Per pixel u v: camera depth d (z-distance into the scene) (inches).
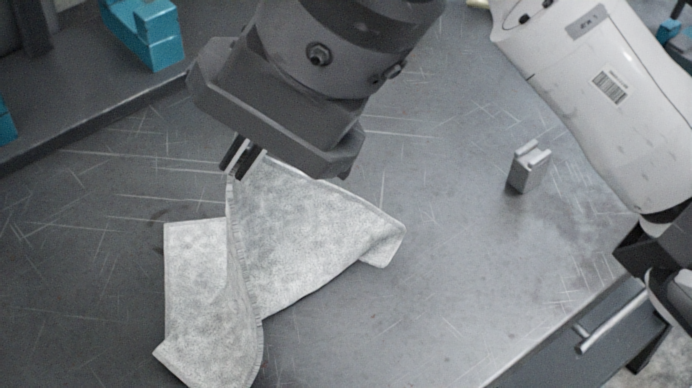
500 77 33.90
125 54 32.85
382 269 27.46
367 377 24.91
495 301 26.81
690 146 14.89
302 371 24.96
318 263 26.08
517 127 32.02
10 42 32.63
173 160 30.26
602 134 15.22
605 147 15.40
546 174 30.48
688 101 14.78
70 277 26.82
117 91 31.42
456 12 36.67
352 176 30.04
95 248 27.60
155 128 31.29
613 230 28.90
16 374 24.50
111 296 26.41
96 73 32.07
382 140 31.26
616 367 56.22
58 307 26.07
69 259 27.27
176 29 31.28
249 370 24.01
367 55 15.74
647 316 58.97
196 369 24.46
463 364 25.31
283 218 24.91
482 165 30.64
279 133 18.76
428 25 15.61
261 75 17.62
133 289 26.61
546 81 14.92
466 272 27.50
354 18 14.88
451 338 25.88
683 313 16.04
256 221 24.65
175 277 26.76
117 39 33.46
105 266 27.14
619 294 60.11
